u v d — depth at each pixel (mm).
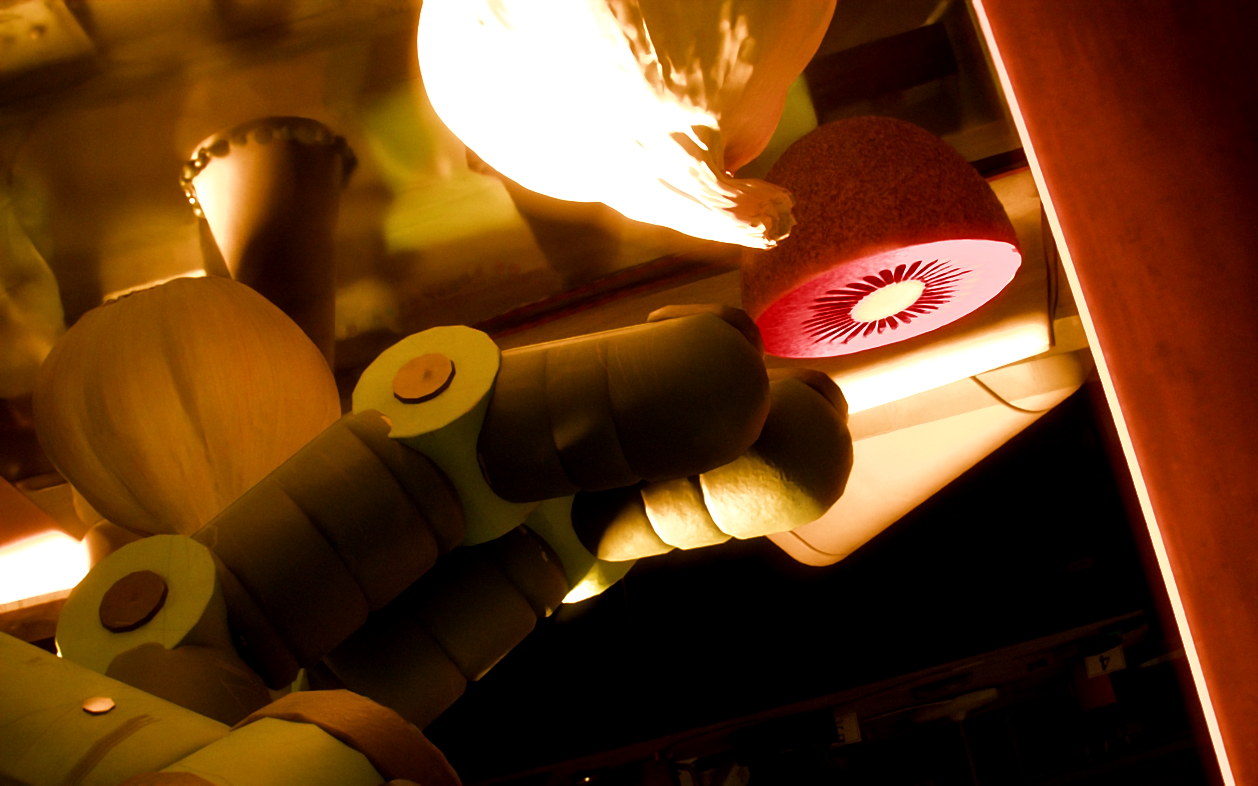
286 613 155
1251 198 207
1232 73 211
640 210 212
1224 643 197
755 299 306
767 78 207
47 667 123
